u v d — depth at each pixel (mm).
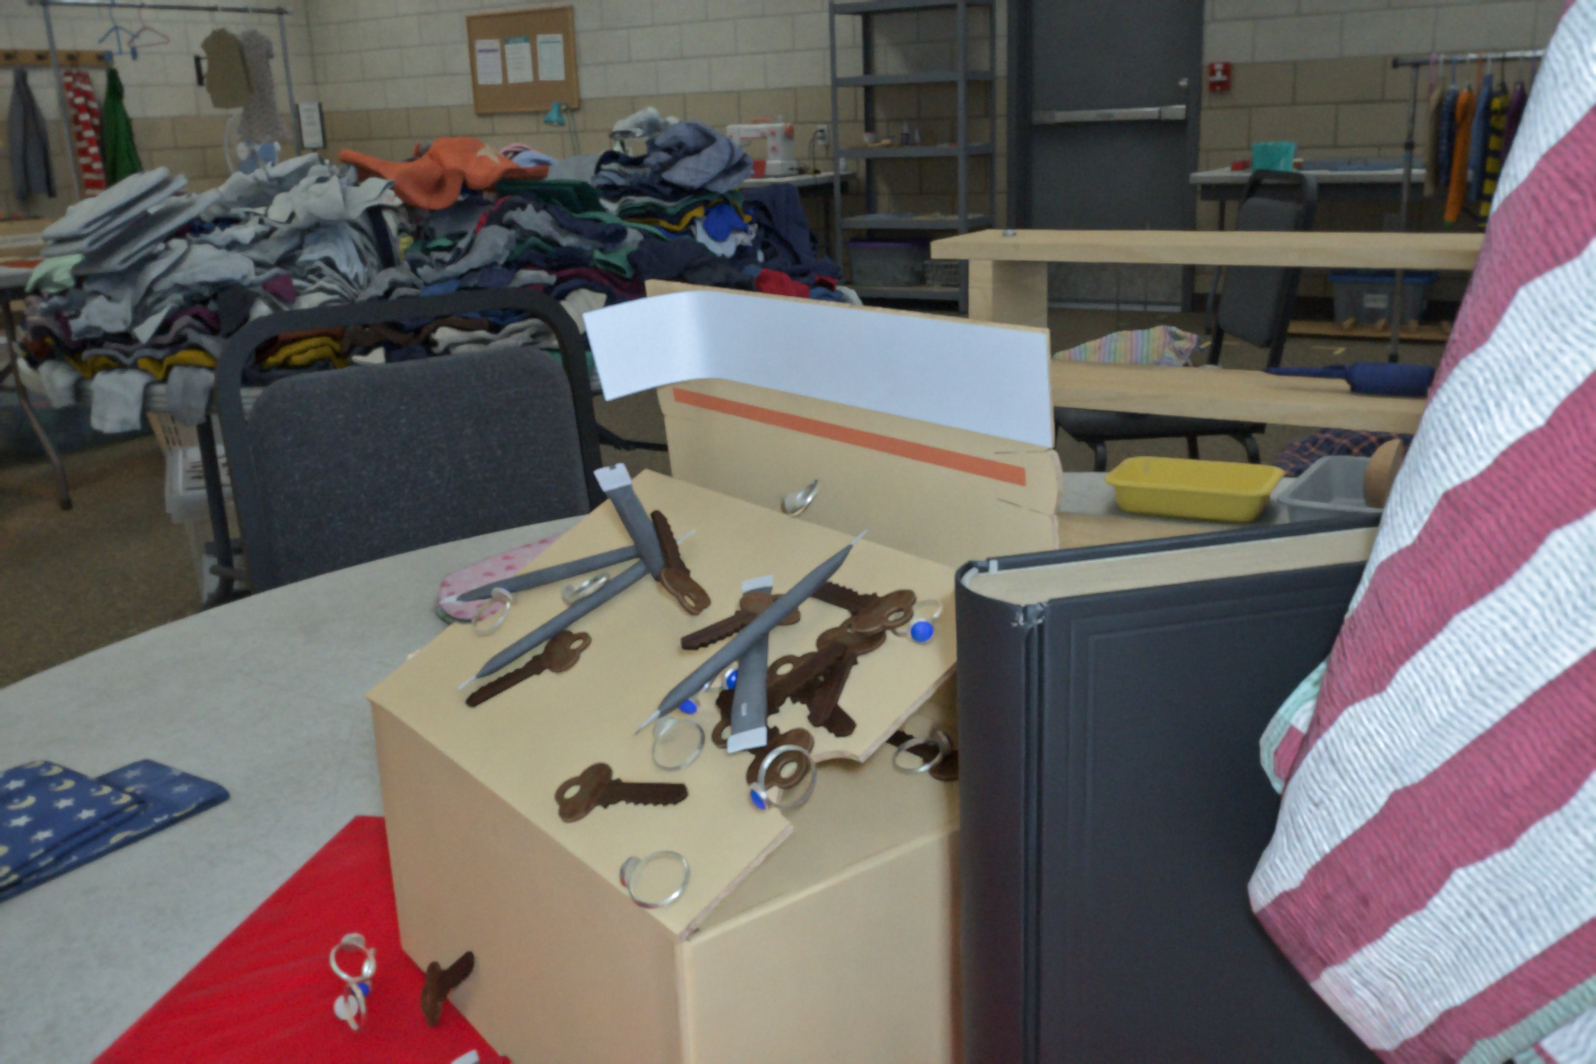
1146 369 954
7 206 8747
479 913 536
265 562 1349
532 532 1260
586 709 517
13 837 724
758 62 8462
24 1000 603
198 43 9694
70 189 9066
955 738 531
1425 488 290
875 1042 466
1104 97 7556
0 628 3349
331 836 732
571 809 470
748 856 421
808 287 2474
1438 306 6786
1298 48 6838
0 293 4110
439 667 585
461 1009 575
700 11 8590
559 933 477
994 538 494
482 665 572
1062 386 909
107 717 895
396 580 1143
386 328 2065
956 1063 493
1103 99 7562
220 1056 558
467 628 601
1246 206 3138
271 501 1342
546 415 1475
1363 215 6867
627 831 453
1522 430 275
